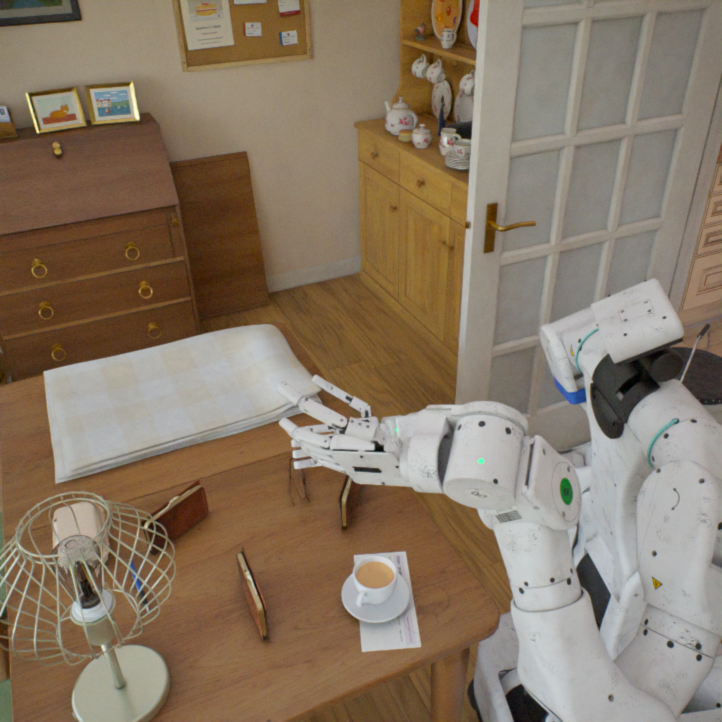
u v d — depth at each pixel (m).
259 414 1.717
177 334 3.316
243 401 1.760
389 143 3.239
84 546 0.897
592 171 2.125
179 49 3.127
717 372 2.474
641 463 1.006
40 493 1.530
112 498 1.511
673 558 0.818
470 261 2.078
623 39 1.940
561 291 2.320
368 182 3.603
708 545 0.798
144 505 1.491
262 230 3.732
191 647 1.203
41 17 2.854
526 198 2.070
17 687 1.149
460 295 3.018
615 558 1.159
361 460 0.810
